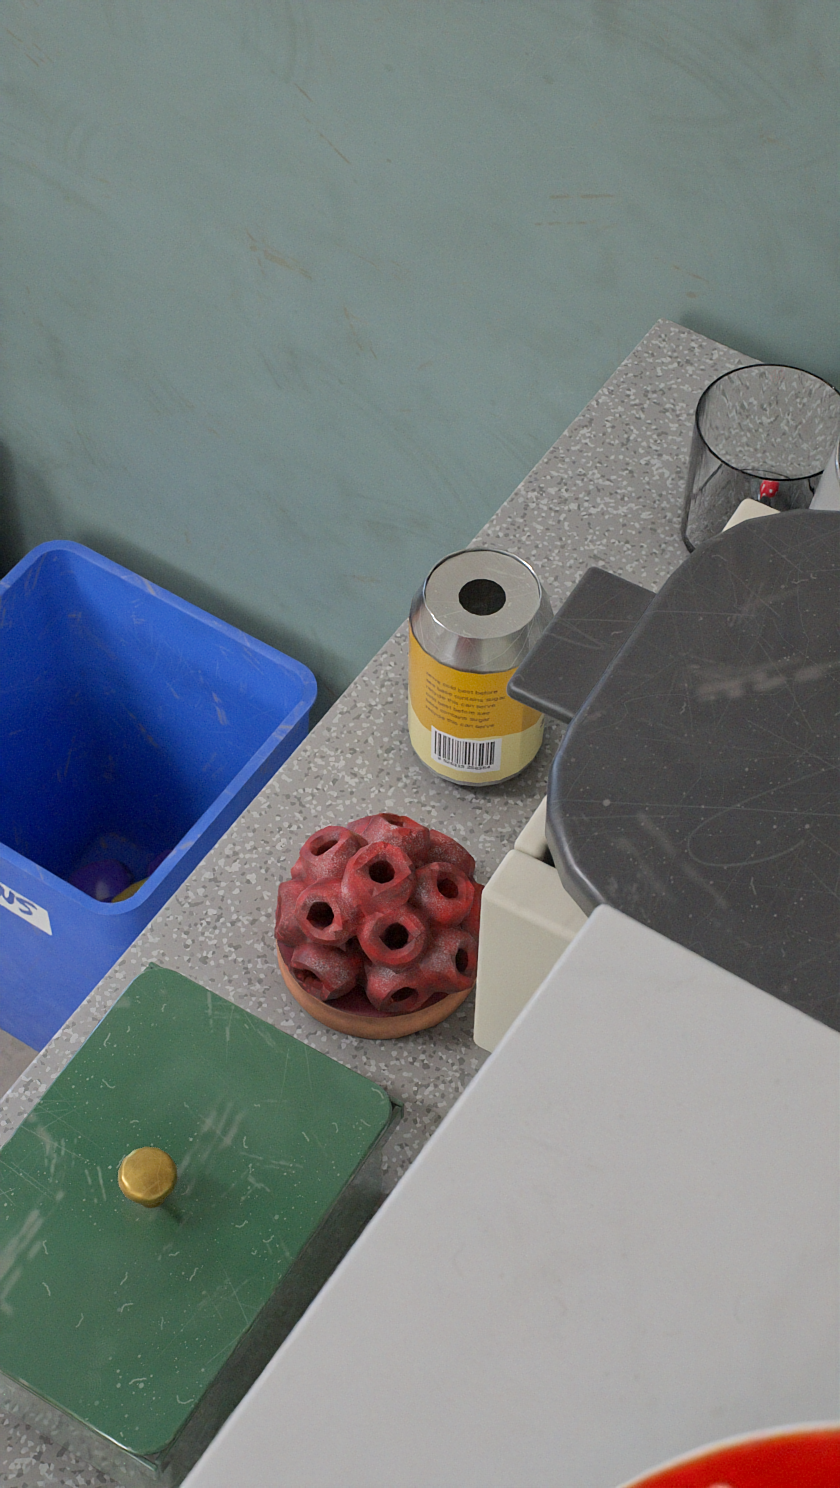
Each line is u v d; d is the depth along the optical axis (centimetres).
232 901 106.4
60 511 190.2
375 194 138.9
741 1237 41.2
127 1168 87.7
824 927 66.8
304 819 109.1
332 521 167.3
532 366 141.8
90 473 182.8
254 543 175.8
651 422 124.0
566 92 123.8
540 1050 43.4
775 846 68.4
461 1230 41.3
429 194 136.0
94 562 184.8
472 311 141.4
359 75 132.3
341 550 169.4
